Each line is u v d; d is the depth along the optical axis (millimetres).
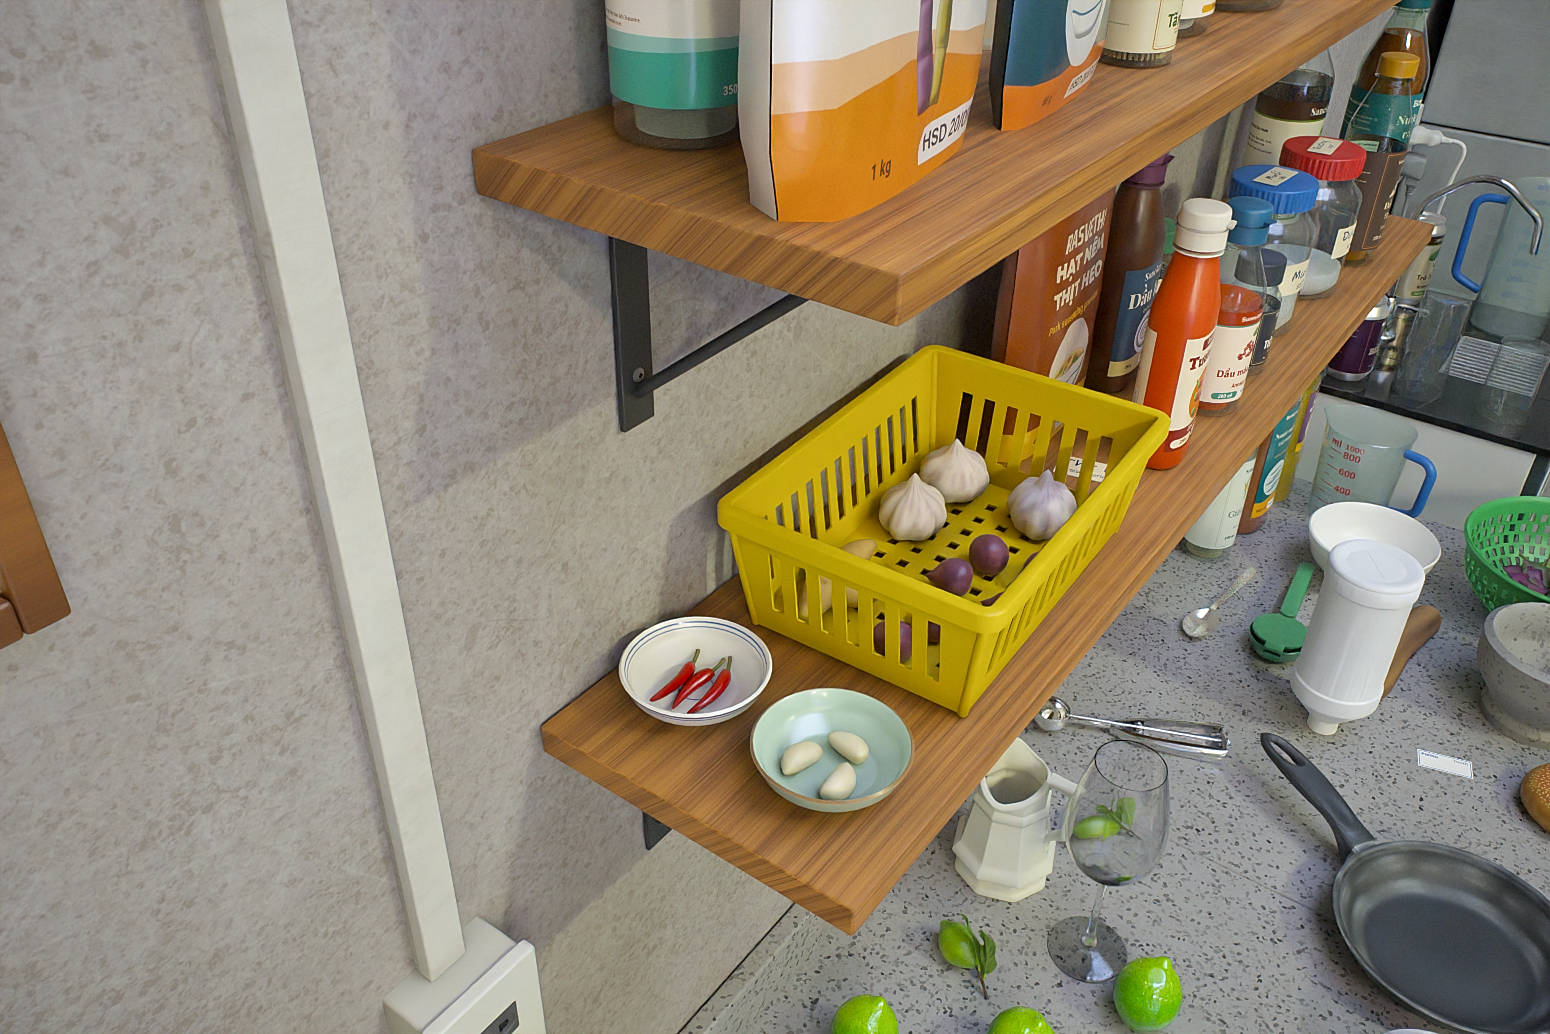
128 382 437
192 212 435
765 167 447
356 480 516
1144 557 839
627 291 627
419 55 488
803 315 780
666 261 653
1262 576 1601
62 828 477
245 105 422
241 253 455
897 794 659
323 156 469
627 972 888
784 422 806
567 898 789
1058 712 1371
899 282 421
